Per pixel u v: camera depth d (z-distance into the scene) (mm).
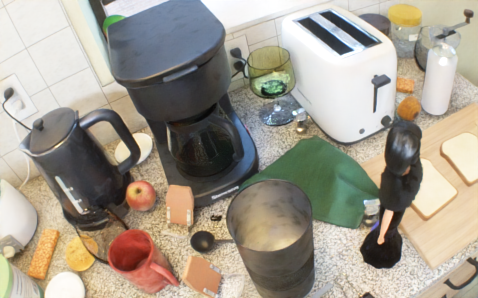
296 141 753
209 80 519
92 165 632
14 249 657
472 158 588
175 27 556
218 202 686
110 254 538
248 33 823
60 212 745
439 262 488
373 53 601
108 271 619
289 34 708
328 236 589
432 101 693
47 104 738
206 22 545
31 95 707
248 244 513
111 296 581
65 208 667
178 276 591
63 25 644
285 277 436
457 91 756
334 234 588
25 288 532
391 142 345
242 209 463
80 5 653
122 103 817
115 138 871
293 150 704
